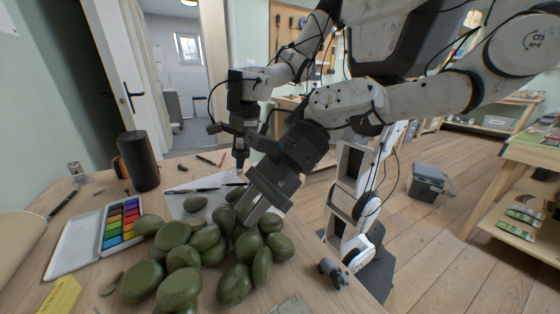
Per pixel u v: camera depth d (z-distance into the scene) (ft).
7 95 1.506
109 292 0.852
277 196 0.901
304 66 1.881
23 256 0.931
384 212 5.045
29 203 1.494
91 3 2.074
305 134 0.968
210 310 0.802
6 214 0.994
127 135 1.536
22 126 1.586
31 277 0.922
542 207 4.442
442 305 2.984
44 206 1.422
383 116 0.959
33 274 0.936
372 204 2.093
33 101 1.768
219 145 9.794
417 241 4.157
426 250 3.941
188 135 11.382
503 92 0.812
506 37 0.728
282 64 1.827
